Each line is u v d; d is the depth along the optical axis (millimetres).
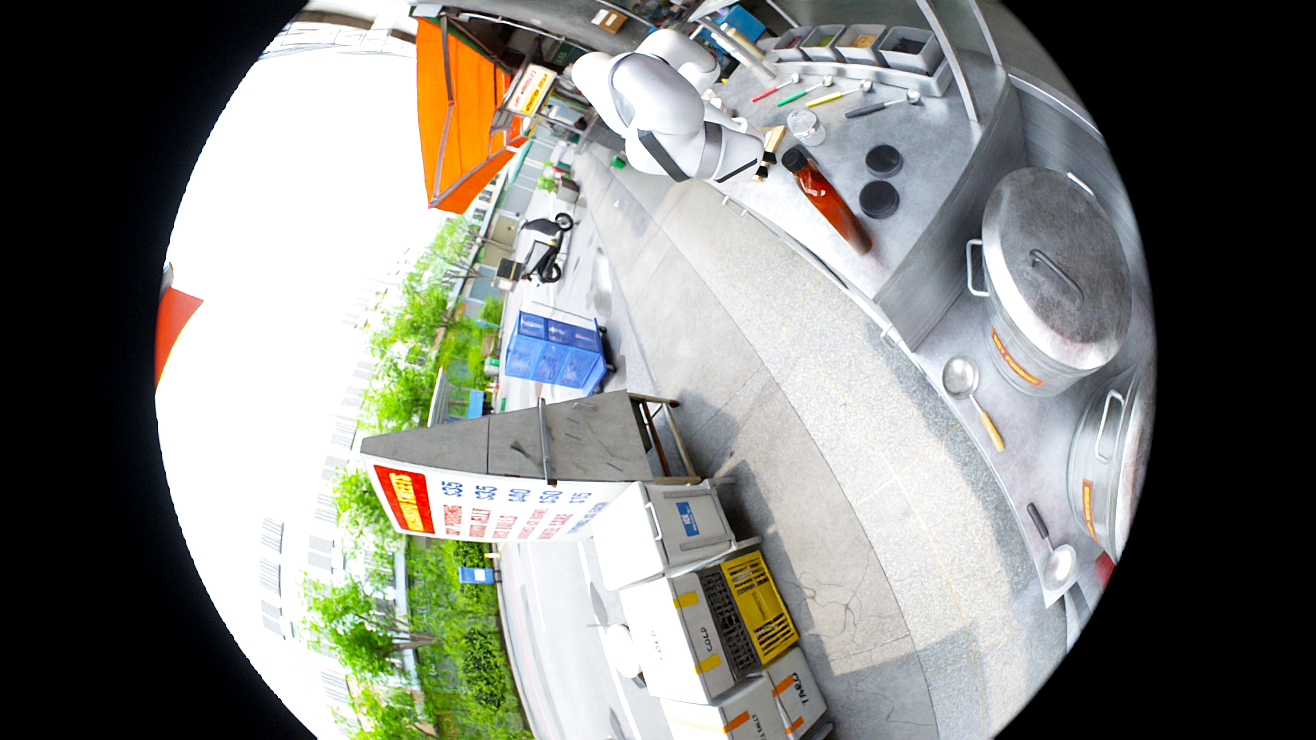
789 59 527
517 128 6779
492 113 3768
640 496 1176
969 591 473
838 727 526
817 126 454
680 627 830
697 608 917
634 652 1003
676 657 793
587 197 5703
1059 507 172
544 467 1183
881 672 577
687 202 2503
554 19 1107
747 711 604
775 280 1598
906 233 351
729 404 1716
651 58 243
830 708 633
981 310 419
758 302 1677
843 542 996
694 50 331
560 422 1399
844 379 1183
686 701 675
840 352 1221
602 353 2945
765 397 1523
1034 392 283
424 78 1281
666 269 2560
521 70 2501
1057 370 162
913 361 841
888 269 378
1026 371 256
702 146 288
